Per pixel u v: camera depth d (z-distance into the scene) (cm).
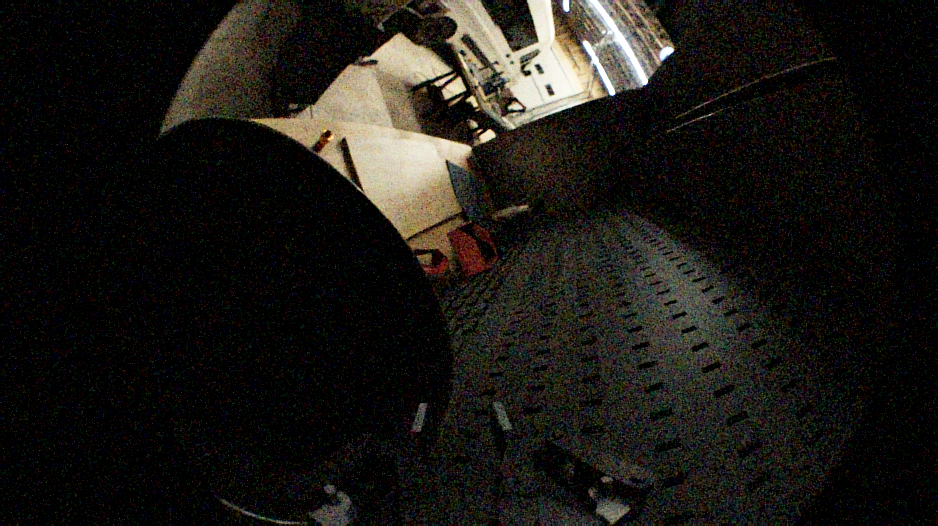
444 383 16.7
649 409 12.7
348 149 41.7
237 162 6.0
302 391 17.1
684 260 28.5
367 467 6.5
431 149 78.1
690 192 42.1
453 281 71.0
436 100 253.6
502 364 24.9
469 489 5.6
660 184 58.9
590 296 31.5
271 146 7.3
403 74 229.8
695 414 10.3
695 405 10.8
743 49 20.1
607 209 83.7
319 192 12.1
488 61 426.1
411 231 58.2
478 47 356.5
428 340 18.6
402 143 62.1
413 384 17.2
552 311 31.9
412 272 17.8
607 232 56.3
